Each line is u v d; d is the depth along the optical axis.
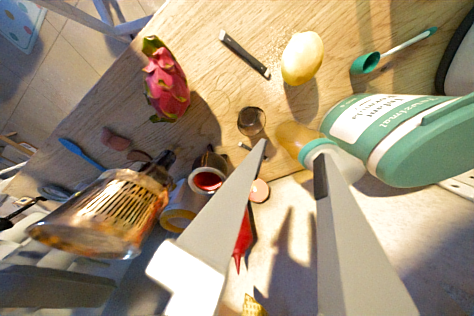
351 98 0.230
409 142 0.137
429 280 0.152
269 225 0.301
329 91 0.236
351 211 0.052
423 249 0.170
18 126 1.123
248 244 0.243
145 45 0.150
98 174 0.379
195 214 0.296
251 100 0.247
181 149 0.320
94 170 0.369
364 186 0.261
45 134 1.172
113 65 0.213
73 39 0.766
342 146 0.225
